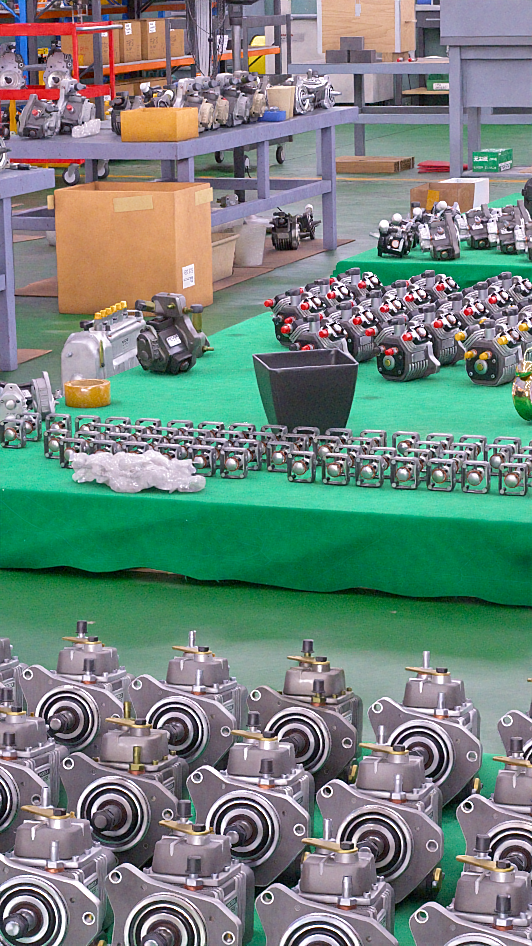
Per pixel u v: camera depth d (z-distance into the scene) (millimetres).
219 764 2765
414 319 5600
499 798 2362
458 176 10237
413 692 2676
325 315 5679
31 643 3892
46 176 6676
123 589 4220
